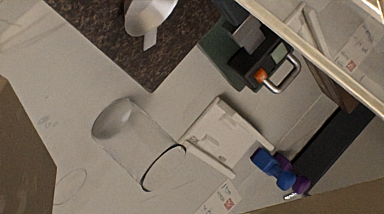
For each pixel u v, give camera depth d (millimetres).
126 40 700
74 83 743
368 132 1257
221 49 846
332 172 1256
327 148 1268
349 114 1272
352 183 1244
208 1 754
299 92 1134
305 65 1091
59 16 669
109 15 660
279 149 1217
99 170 875
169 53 763
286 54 892
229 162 1095
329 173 1257
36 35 663
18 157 122
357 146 1256
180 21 741
